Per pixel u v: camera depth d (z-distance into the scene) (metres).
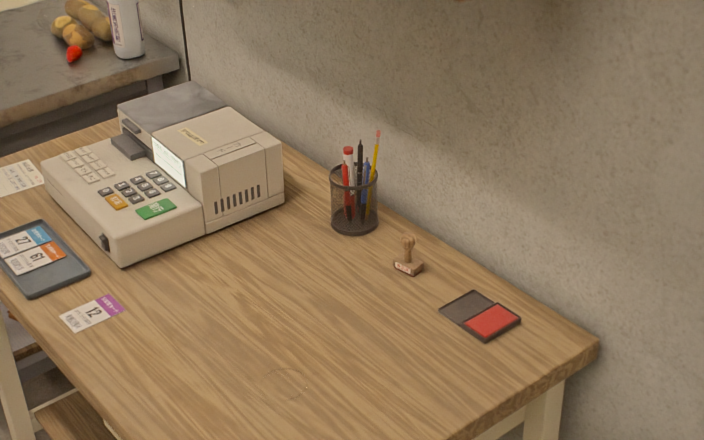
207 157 1.711
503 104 1.495
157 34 2.311
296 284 1.629
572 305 1.539
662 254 1.359
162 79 2.377
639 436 1.529
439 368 1.455
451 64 1.554
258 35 1.967
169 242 1.699
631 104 1.307
